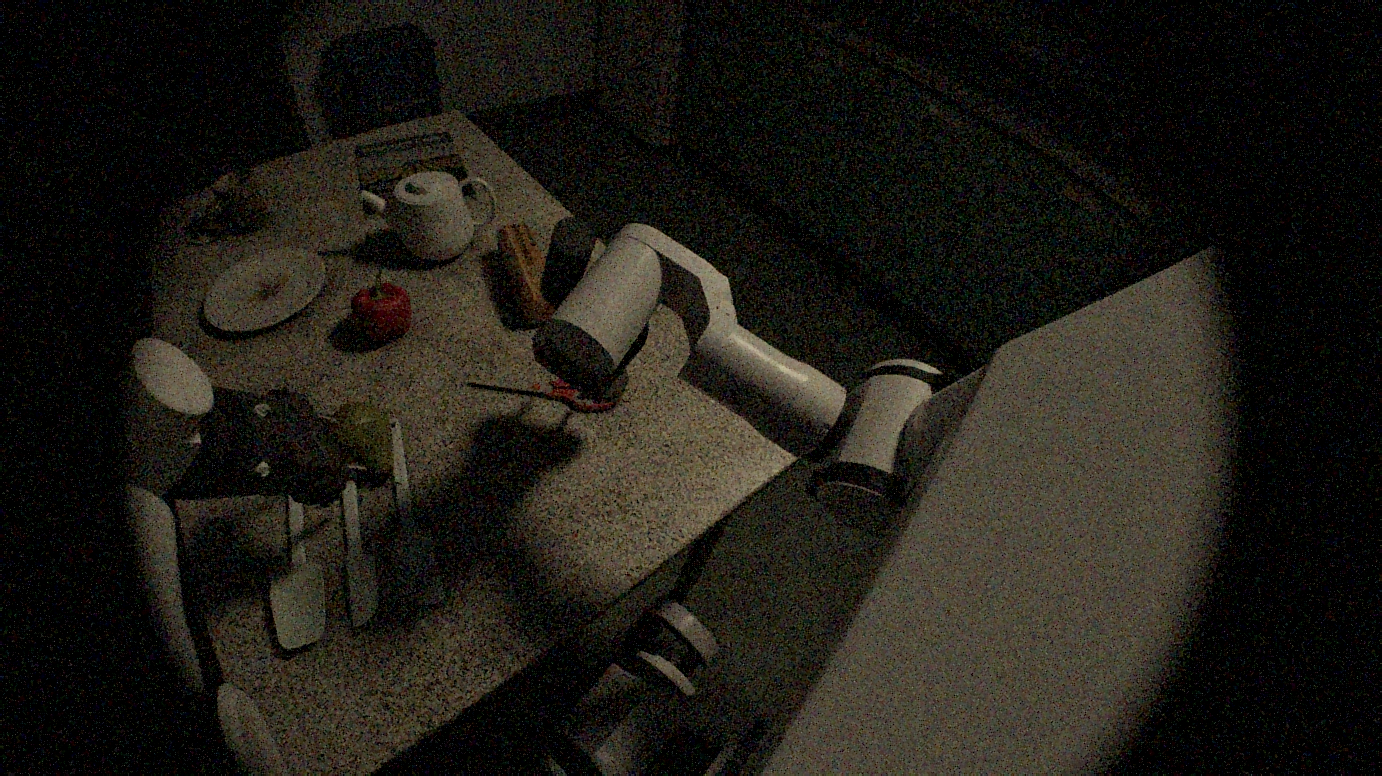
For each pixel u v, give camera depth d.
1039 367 0.096
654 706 0.533
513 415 0.665
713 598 1.292
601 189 2.345
